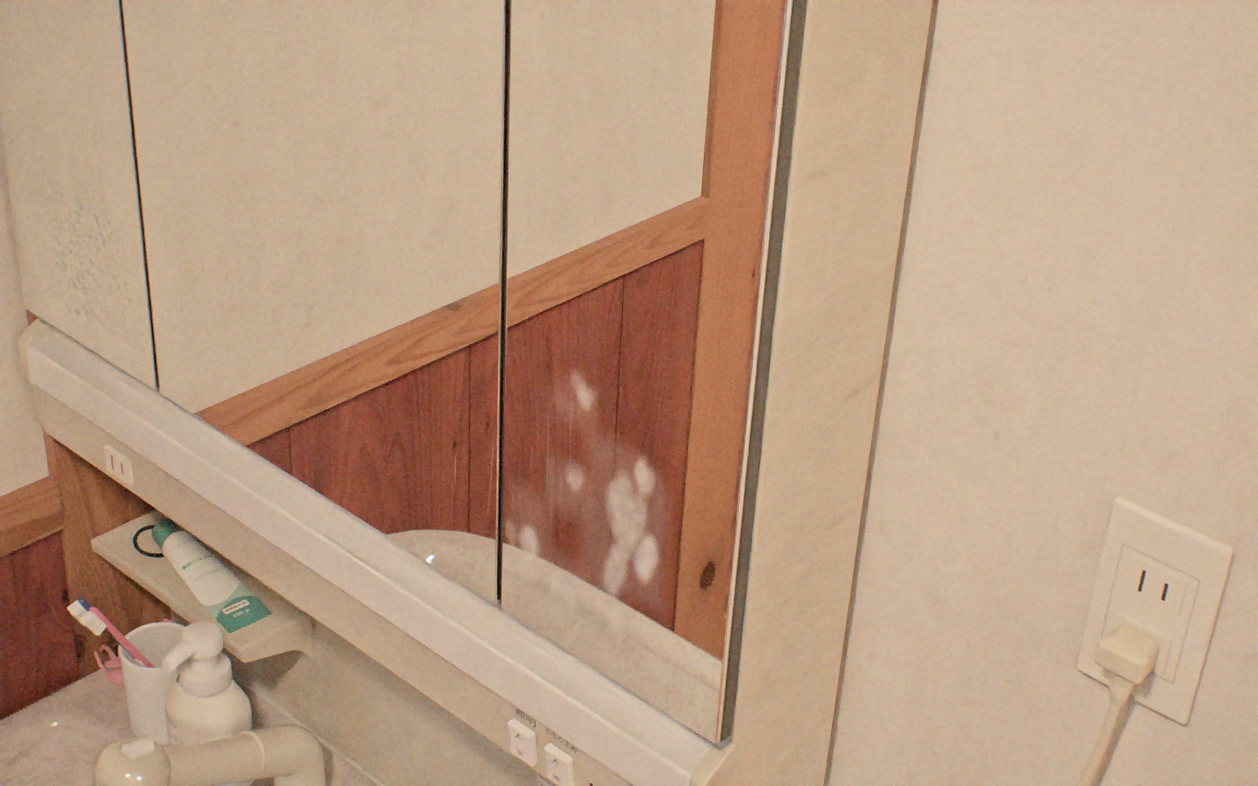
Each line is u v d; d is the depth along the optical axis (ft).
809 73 2.920
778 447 3.308
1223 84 2.856
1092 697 3.478
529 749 3.994
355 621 4.336
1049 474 3.359
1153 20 2.898
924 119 3.268
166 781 4.652
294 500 4.408
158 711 5.315
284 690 5.485
